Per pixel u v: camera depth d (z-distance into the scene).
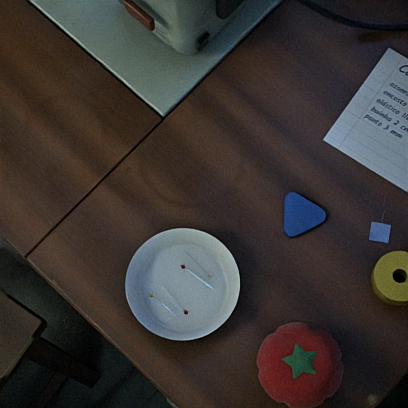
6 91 0.938
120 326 0.864
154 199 0.894
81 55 0.942
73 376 1.480
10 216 0.902
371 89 0.906
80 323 1.644
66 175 0.908
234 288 0.854
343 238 0.869
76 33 0.949
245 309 0.859
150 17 0.868
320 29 0.928
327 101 0.907
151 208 0.892
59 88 0.934
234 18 0.939
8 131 0.926
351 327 0.846
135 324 0.863
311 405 0.805
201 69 0.927
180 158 0.904
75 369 1.469
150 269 0.874
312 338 0.806
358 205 0.876
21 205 0.904
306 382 0.796
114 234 0.888
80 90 0.932
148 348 0.856
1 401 1.618
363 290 0.854
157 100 0.922
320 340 0.806
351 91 0.908
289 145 0.898
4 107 0.933
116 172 0.905
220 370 0.845
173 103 0.920
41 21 0.956
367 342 0.841
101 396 1.606
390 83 0.906
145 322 0.851
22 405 1.613
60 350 1.364
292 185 0.887
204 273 0.869
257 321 0.855
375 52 0.917
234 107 0.913
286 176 0.890
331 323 0.849
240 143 0.903
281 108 0.909
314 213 0.873
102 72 0.935
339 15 0.893
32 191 0.907
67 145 0.917
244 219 0.882
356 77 0.911
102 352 1.626
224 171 0.896
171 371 0.849
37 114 0.928
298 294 0.858
